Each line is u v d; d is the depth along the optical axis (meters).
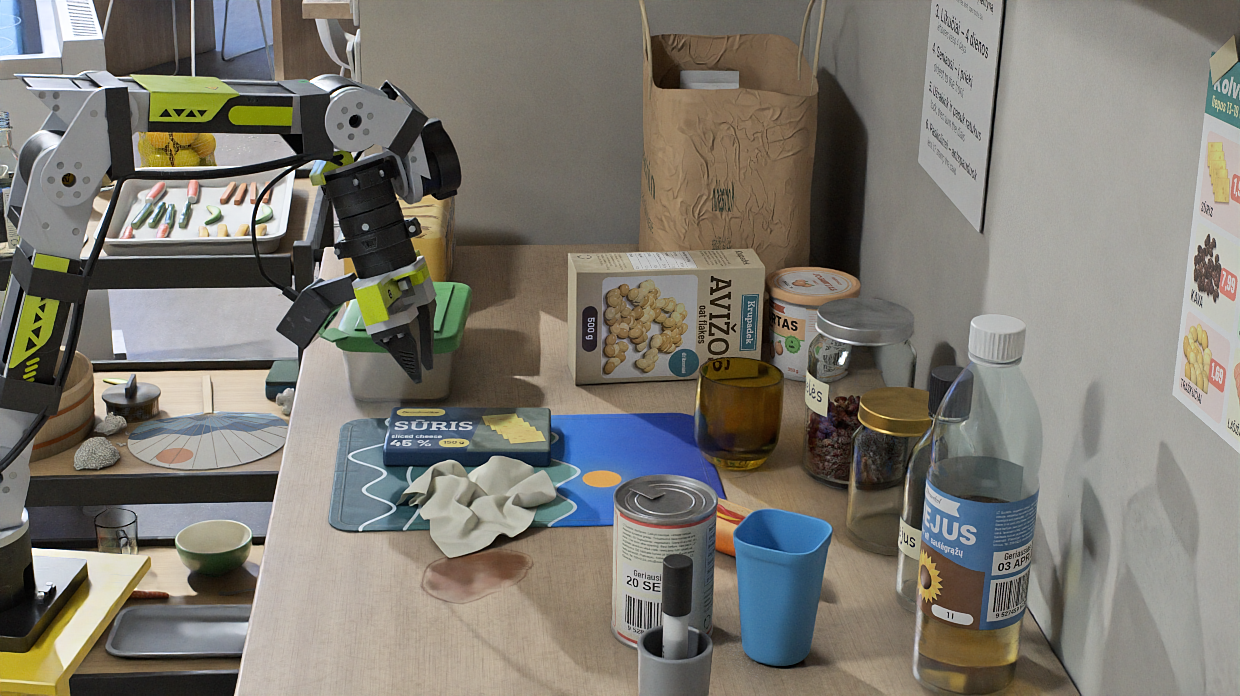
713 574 1.325
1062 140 1.303
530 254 2.190
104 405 2.773
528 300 2.034
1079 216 1.270
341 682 1.273
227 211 2.631
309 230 2.518
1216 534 1.048
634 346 1.793
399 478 1.586
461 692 1.263
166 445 2.629
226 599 2.862
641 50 2.204
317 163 1.602
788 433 1.697
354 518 1.511
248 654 1.306
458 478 1.519
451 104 2.207
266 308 4.629
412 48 2.178
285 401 2.756
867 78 1.912
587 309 1.771
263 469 2.566
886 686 1.280
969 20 1.517
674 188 1.861
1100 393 1.234
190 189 2.688
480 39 2.181
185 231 2.537
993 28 1.450
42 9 3.545
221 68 7.277
